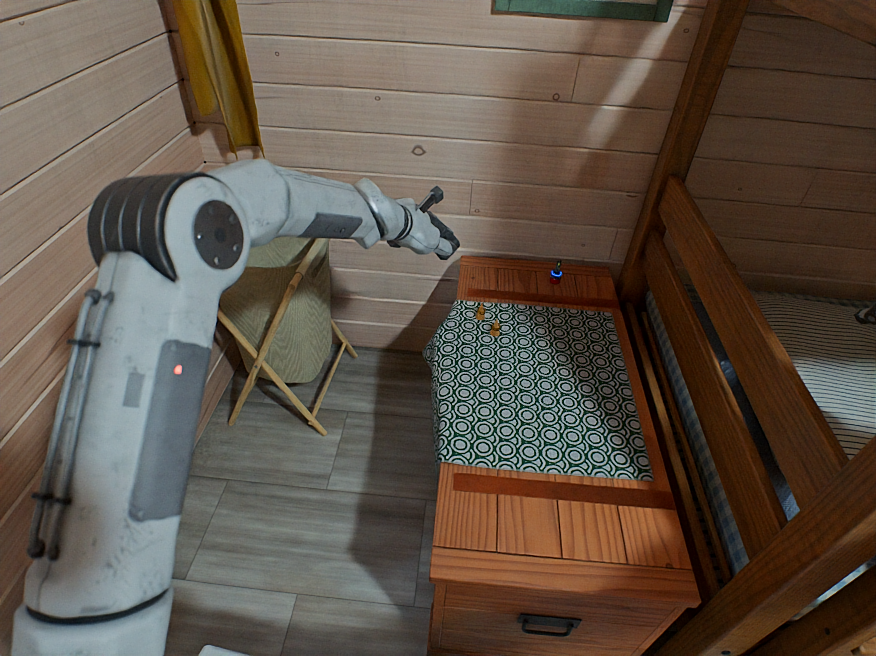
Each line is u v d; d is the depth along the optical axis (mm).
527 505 980
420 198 1558
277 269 1289
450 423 1117
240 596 1296
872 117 1287
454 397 1175
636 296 1620
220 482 1538
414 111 1387
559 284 1525
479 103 1358
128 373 362
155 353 371
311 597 1302
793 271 1611
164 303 378
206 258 398
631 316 1582
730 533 1014
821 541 657
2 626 927
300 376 1600
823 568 675
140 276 373
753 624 818
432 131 1419
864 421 1010
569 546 921
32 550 338
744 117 1324
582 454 1071
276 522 1451
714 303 1047
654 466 1056
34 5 887
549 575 880
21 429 946
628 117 1348
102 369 360
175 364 379
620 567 894
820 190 1429
